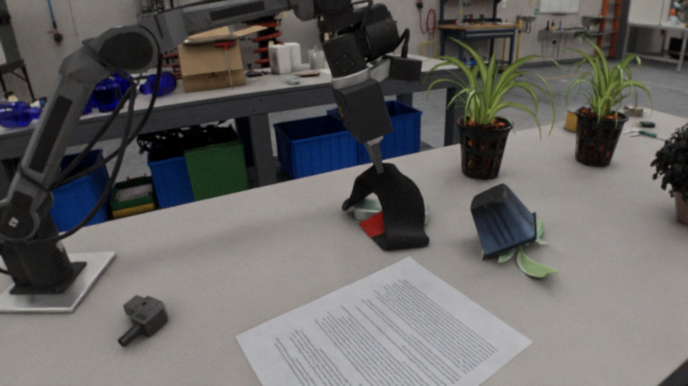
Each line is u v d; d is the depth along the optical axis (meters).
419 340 0.457
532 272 0.549
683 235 0.610
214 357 0.446
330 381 0.411
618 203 0.722
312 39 5.474
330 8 0.537
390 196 0.673
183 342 0.468
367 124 0.586
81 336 0.476
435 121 4.307
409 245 0.623
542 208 0.722
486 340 0.450
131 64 0.467
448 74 2.193
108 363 0.437
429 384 0.401
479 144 0.817
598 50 0.827
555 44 7.433
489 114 0.792
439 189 0.815
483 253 0.600
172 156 2.214
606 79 0.814
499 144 0.802
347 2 0.542
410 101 2.873
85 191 1.813
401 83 2.102
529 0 6.775
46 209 0.542
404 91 2.128
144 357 0.446
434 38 6.272
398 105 2.750
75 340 0.470
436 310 0.500
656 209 0.693
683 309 0.461
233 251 0.644
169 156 2.205
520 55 7.164
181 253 0.644
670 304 0.472
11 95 1.814
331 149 2.254
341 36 0.584
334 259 0.613
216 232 0.701
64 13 4.125
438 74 2.168
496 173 0.847
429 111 4.689
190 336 0.477
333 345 0.457
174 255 0.640
